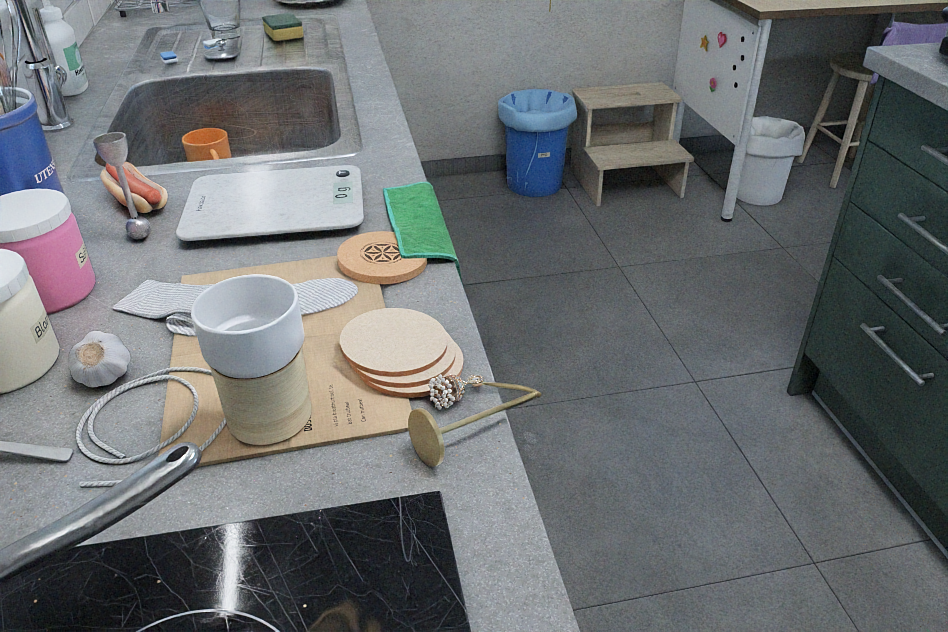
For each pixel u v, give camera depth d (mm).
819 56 3190
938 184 1436
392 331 728
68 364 727
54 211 762
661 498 1760
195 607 508
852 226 1701
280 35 1589
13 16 1112
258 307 636
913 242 1520
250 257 884
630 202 2951
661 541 1662
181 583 523
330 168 1036
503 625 503
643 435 1927
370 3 2723
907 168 1511
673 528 1690
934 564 1603
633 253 2643
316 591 518
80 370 673
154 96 1406
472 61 2916
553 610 511
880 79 1553
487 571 537
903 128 1507
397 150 1126
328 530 559
